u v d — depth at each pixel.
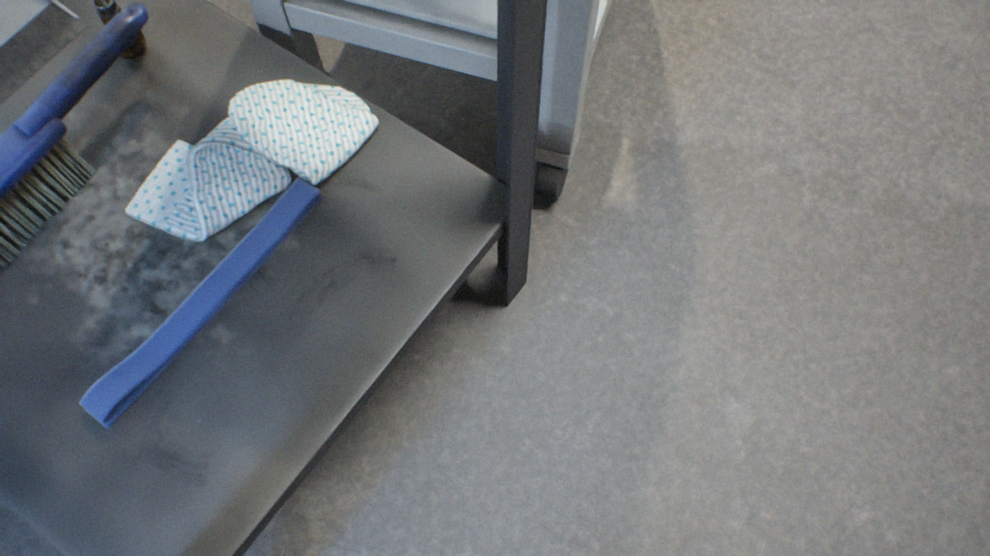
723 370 0.828
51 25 0.777
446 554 0.755
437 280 0.672
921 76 0.980
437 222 0.694
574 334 0.845
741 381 0.824
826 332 0.845
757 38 1.004
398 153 0.723
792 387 0.821
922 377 0.825
